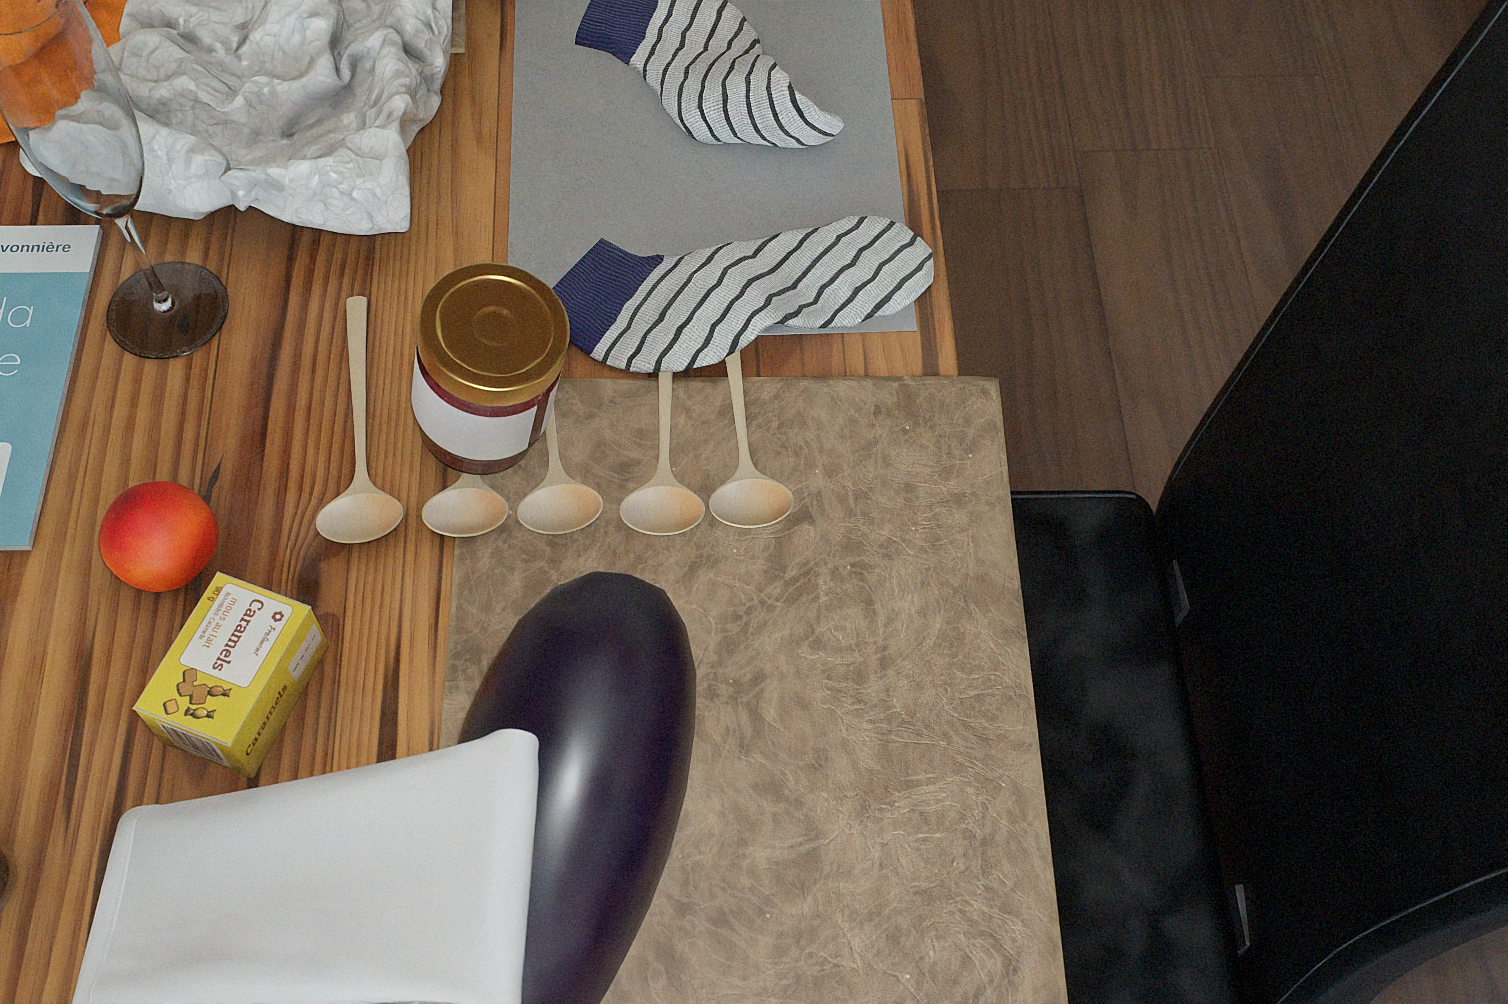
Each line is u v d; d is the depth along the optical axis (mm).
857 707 847
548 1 1081
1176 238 1958
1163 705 1161
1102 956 1078
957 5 2133
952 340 960
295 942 676
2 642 856
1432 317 882
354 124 968
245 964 684
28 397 920
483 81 1047
